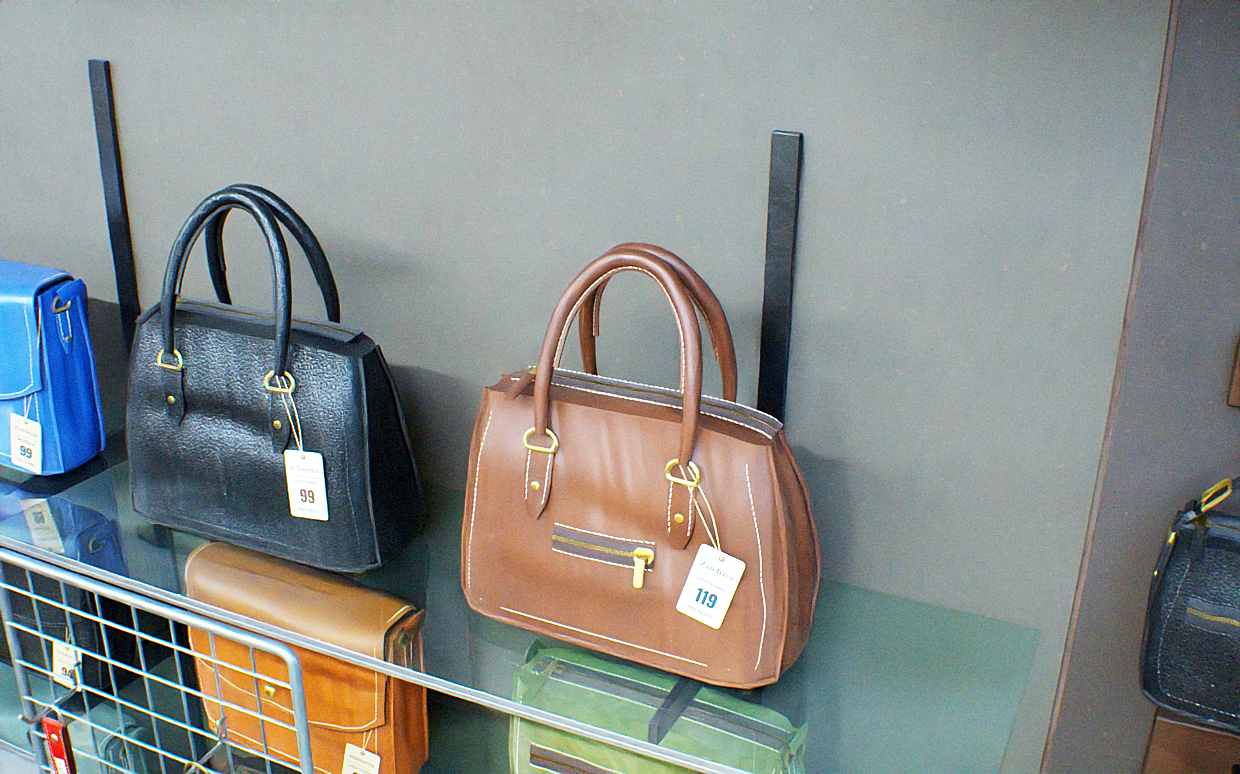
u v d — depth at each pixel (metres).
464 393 1.229
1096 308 0.955
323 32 1.147
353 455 1.076
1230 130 0.870
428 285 1.200
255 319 1.109
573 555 0.990
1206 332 0.927
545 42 1.062
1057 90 0.910
